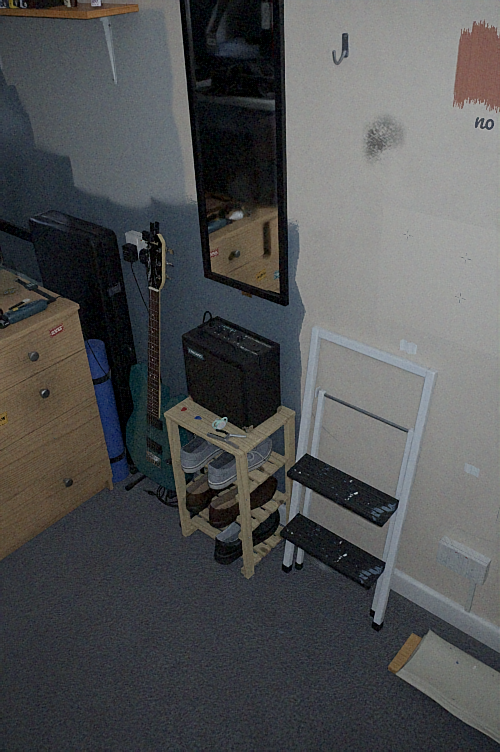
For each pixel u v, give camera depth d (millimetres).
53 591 2255
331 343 1901
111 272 2302
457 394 1685
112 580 2284
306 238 1787
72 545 2423
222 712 1879
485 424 1669
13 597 2241
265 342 1988
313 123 1608
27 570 2335
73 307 2169
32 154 2496
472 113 1343
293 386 2095
